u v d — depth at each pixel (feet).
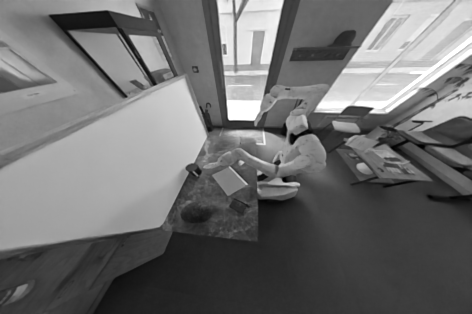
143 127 1.754
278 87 2.280
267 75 5.773
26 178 0.837
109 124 1.315
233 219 2.448
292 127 1.718
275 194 3.888
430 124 5.834
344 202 4.724
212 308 2.918
